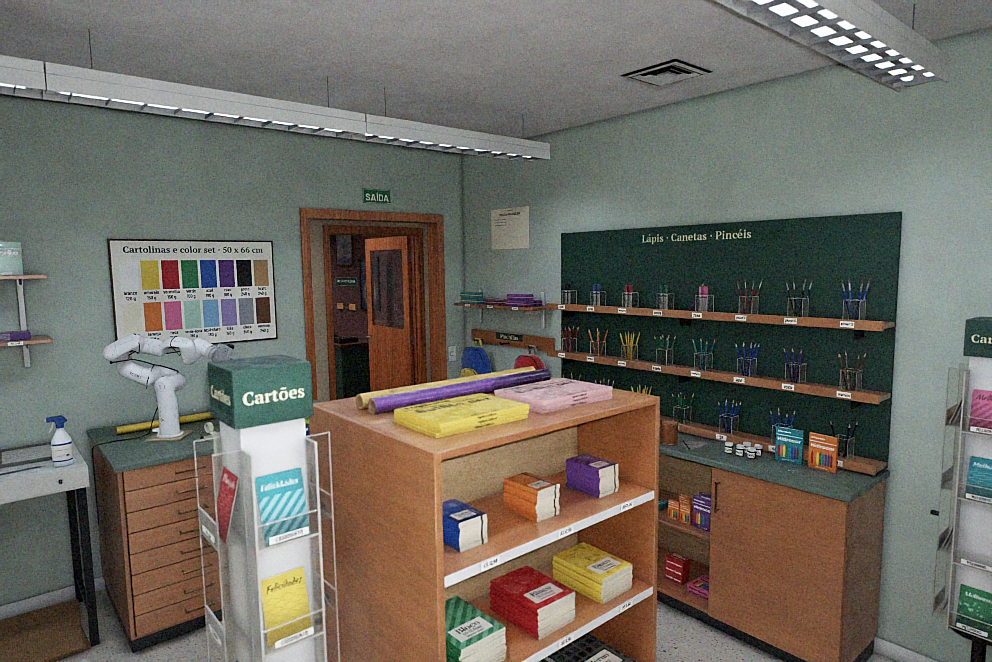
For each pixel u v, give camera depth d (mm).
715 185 3304
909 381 2688
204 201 3736
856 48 1919
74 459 3019
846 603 2566
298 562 1477
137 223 3516
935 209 2566
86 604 3100
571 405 1813
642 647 2049
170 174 3606
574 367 4166
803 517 2629
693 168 3395
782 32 1710
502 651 1628
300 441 1458
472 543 1579
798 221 2972
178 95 2410
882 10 1778
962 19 2293
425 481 1424
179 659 2892
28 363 3230
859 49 1933
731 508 2882
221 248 3807
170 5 2073
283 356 1541
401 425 1636
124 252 3474
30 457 3049
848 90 2779
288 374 1412
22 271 3018
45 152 3221
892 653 2816
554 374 4345
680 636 3015
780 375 3099
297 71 2794
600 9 2156
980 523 2235
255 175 3919
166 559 2948
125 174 3460
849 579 2568
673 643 2959
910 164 2621
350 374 7313
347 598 1798
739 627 2900
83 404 3411
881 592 2841
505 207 4596
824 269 2899
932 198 2571
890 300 2701
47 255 3258
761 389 3180
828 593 2575
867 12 1710
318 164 4182
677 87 3139
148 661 2881
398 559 1550
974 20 2305
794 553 2671
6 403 3193
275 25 2258
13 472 2834
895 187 2669
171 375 3239
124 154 3450
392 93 3175
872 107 2712
